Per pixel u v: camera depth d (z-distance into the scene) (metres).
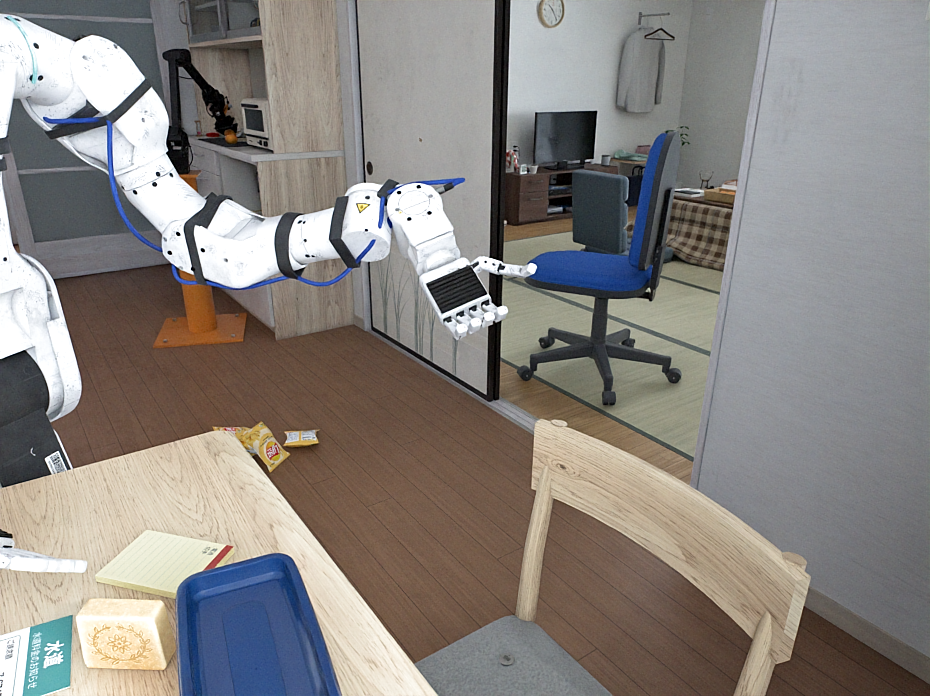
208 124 3.953
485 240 2.516
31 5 3.818
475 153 2.452
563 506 2.075
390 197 1.003
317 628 0.584
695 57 6.913
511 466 2.285
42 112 0.963
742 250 1.627
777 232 1.544
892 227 1.345
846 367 1.481
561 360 3.141
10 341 0.944
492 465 2.291
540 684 0.933
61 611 0.709
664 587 1.748
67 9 3.917
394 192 1.006
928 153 1.267
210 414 2.621
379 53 2.848
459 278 0.976
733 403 1.742
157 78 4.289
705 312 3.796
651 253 2.633
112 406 2.678
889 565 1.497
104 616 0.617
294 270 1.092
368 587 1.741
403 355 3.185
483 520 2.007
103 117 0.940
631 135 6.900
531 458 2.334
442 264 0.995
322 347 3.272
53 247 4.243
